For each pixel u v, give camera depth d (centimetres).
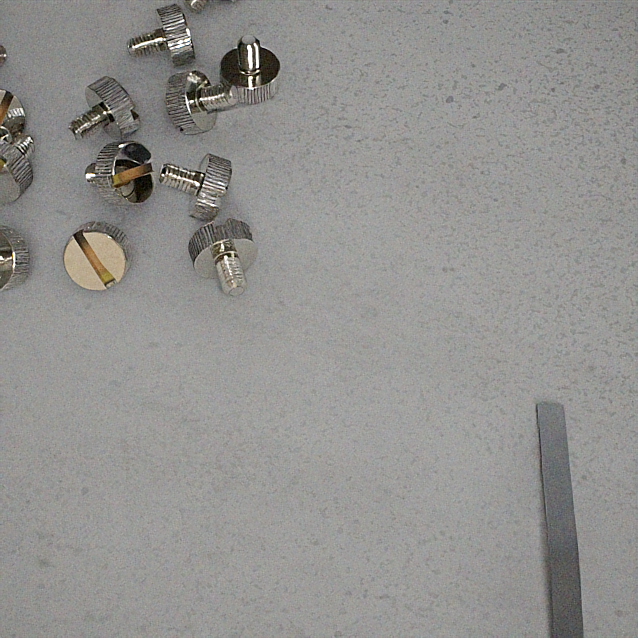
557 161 46.1
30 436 41.4
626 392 42.0
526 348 42.8
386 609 38.8
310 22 49.1
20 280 43.2
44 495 40.5
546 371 42.4
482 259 44.3
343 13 49.2
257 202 45.4
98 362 42.6
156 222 45.0
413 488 40.5
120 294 43.7
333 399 41.9
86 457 41.0
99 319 43.3
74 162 46.2
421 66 48.1
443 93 47.5
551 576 38.4
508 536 39.8
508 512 40.2
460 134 46.7
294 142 46.5
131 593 39.0
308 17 49.2
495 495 40.4
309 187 45.7
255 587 39.1
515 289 43.8
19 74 48.0
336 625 38.6
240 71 47.1
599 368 42.4
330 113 47.1
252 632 38.5
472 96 47.5
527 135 46.7
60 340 42.9
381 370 42.4
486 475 40.7
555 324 43.2
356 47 48.5
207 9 49.4
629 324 43.2
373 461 41.0
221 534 39.9
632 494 40.4
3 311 43.4
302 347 42.8
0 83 47.8
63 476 40.8
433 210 45.2
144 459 41.0
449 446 41.2
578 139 46.6
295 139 46.6
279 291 43.8
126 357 42.7
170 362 42.6
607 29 48.9
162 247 44.6
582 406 41.8
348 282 43.9
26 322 43.3
